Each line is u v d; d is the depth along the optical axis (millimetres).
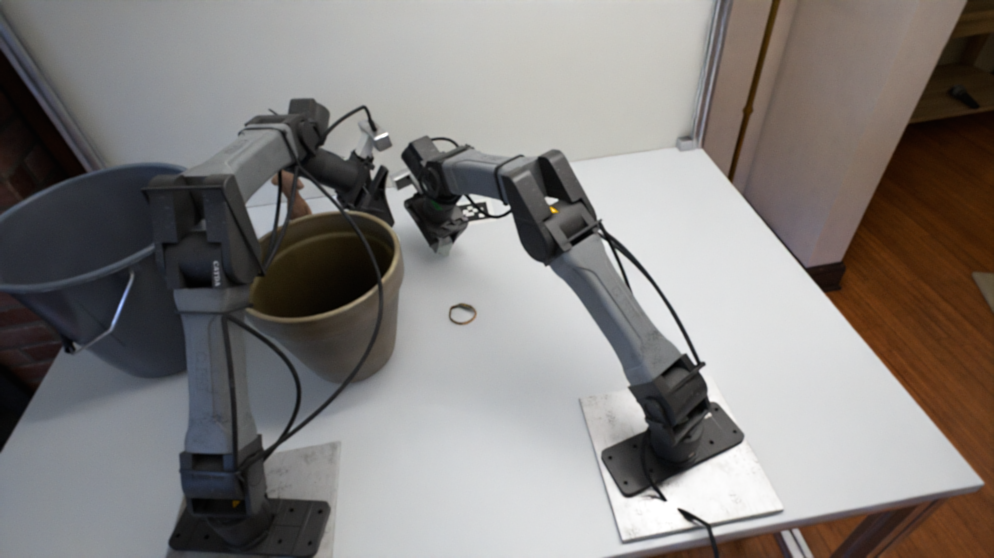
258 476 670
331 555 699
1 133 1176
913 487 723
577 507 730
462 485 763
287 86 1127
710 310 971
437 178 862
